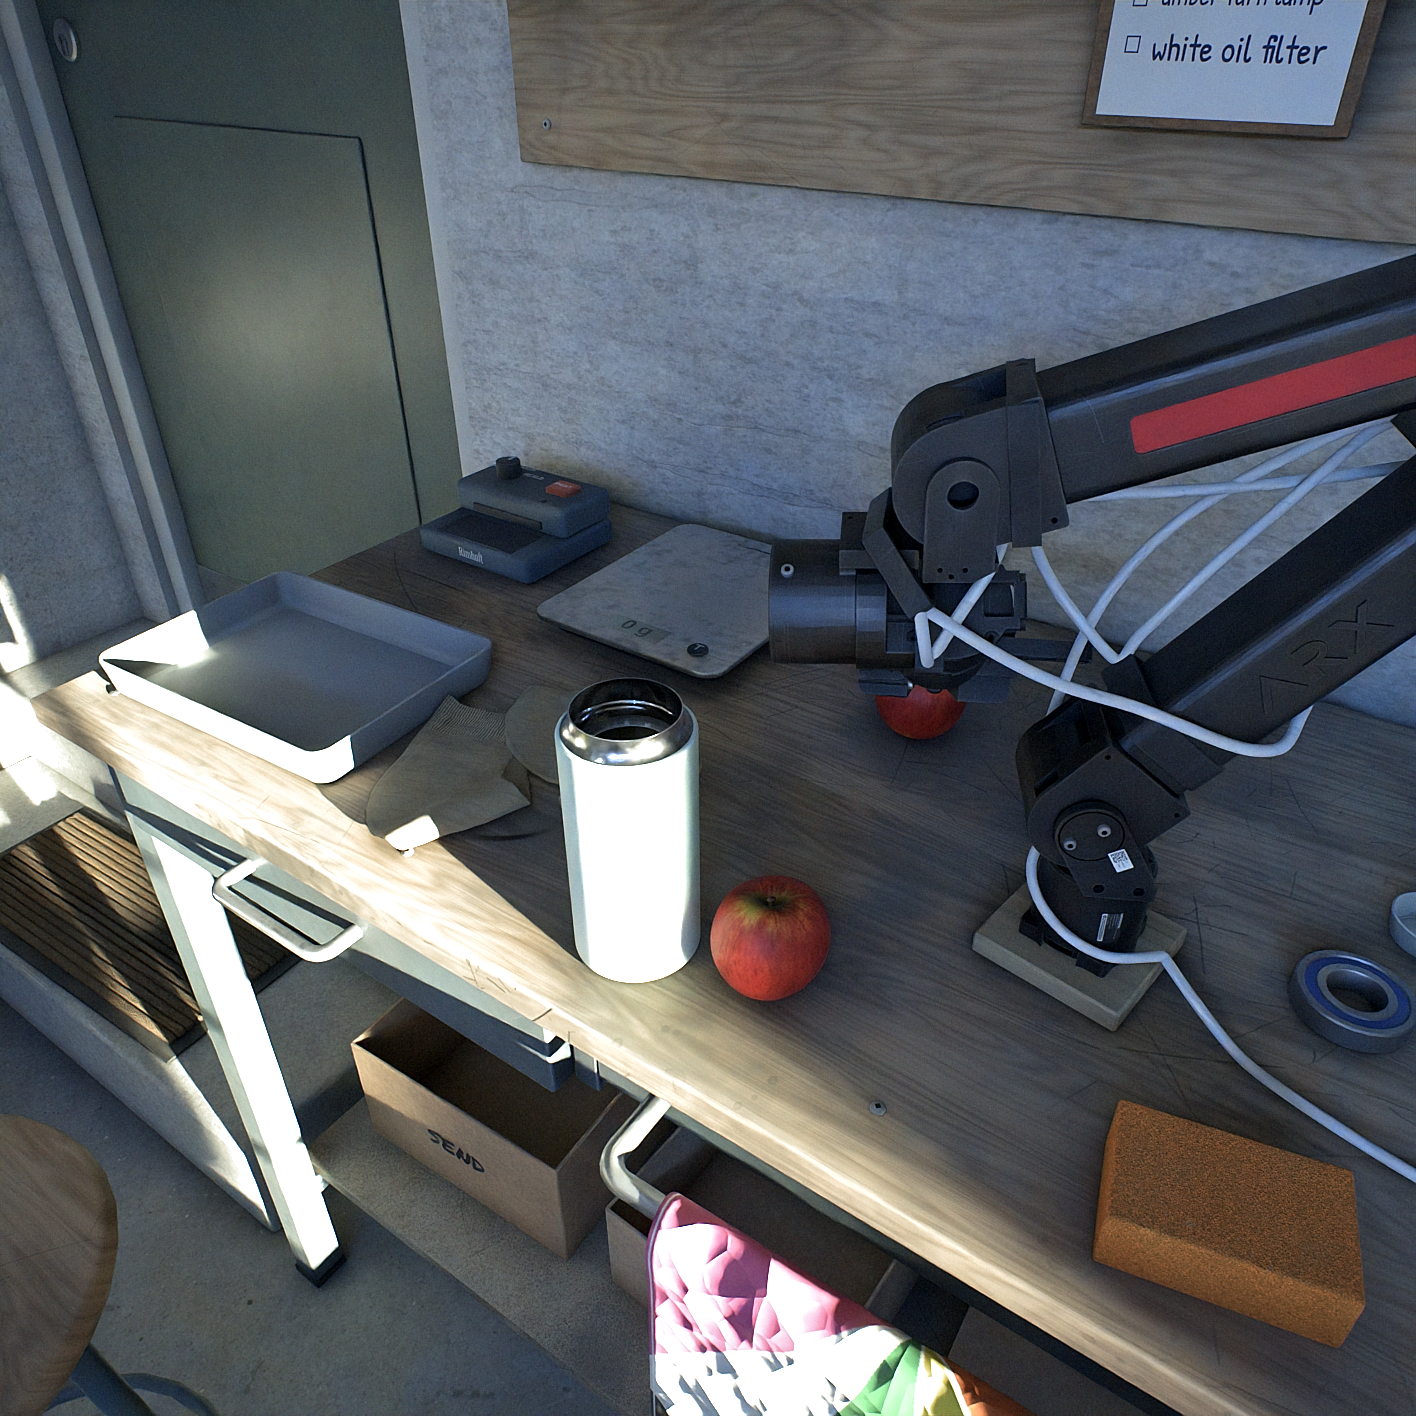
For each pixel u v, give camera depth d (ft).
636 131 3.206
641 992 1.996
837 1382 1.665
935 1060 1.867
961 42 2.596
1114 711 1.789
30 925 5.218
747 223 3.203
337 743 2.473
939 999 1.982
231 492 5.844
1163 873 2.270
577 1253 3.834
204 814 2.501
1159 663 1.768
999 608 1.674
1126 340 2.746
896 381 3.159
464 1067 4.482
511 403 4.105
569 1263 3.804
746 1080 1.833
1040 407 1.442
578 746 1.773
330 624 3.157
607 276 3.582
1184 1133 1.616
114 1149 4.872
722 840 2.360
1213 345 1.413
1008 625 1.648
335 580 3.427
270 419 5.325
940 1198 1.651
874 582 1.641
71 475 6.190
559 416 3.993
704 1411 2.019
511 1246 3.856
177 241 5.102
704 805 2.463
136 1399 2.645
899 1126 1.757
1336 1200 1.525
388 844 2.348
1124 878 1.807
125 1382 2.623
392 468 4.946
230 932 3.404
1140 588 3.019
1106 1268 1.560
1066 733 1.858
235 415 5.486
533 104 3.370
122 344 5.723
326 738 2.665
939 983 2.014
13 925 5.218
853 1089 1.817
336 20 3.961
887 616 1.649
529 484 3.572
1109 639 3.142
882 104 2.766
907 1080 1.832
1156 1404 1.667
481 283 3.917
